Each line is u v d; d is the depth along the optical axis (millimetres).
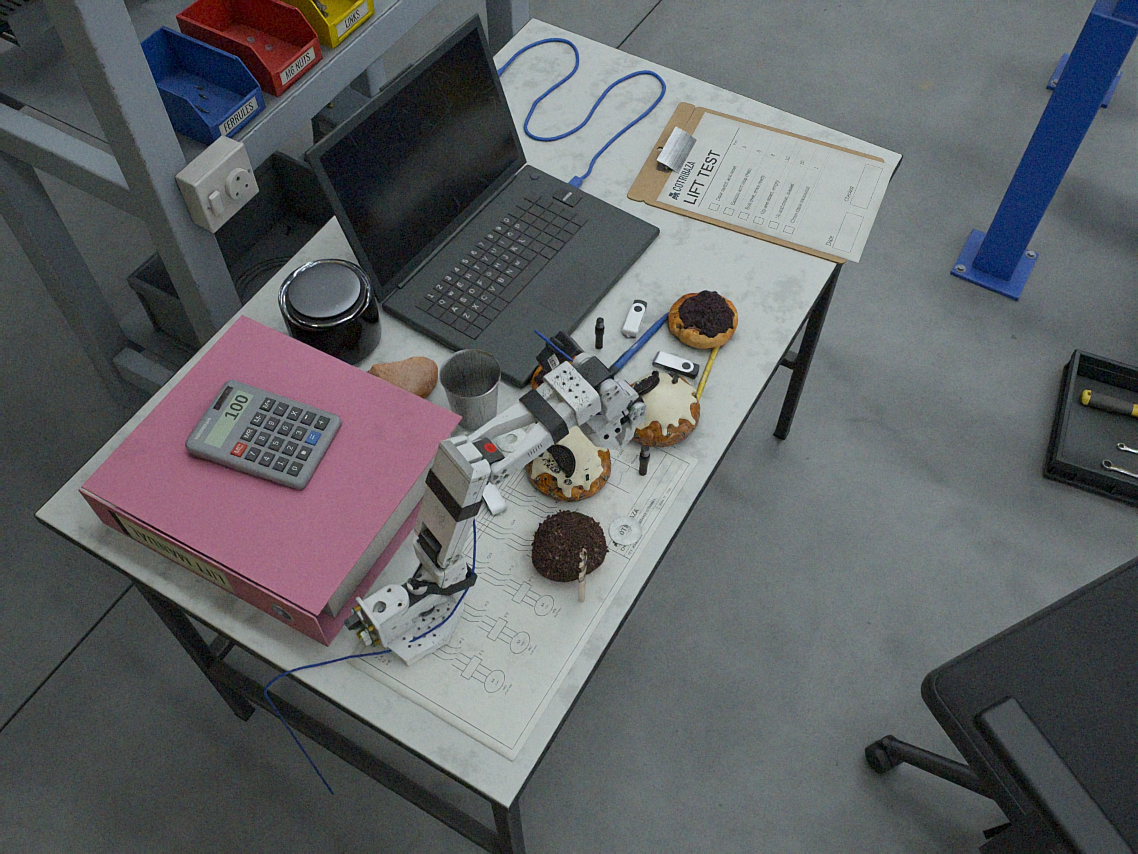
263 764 1780
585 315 1376
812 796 1759
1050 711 1364
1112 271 2427
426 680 1108
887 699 1854
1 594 1950
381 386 1229
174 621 1477
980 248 2363
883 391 2229
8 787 1755
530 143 1576
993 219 2289
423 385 1291
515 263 1416
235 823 1726
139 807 1739
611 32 2907
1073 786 1112
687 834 1723
